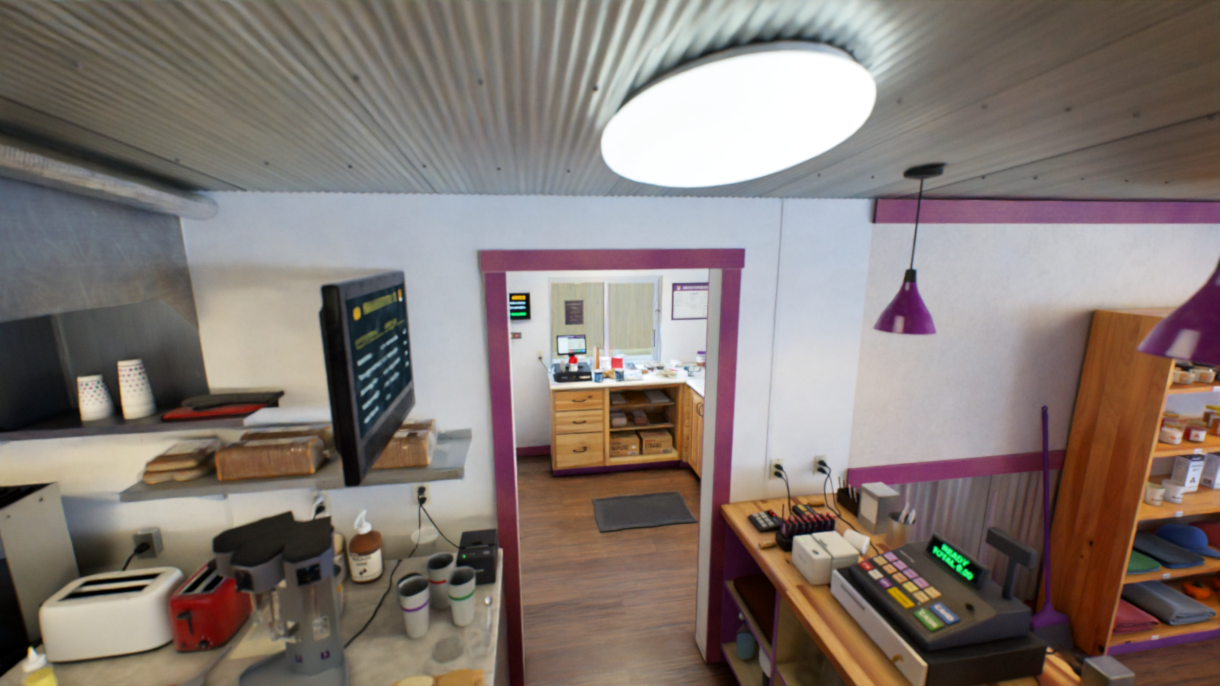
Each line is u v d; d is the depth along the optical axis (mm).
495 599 1756
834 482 2456
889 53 843
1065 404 2607
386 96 972
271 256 1828
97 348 1788
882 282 2280
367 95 974
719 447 2287
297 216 1816
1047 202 2323
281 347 1896
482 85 925
